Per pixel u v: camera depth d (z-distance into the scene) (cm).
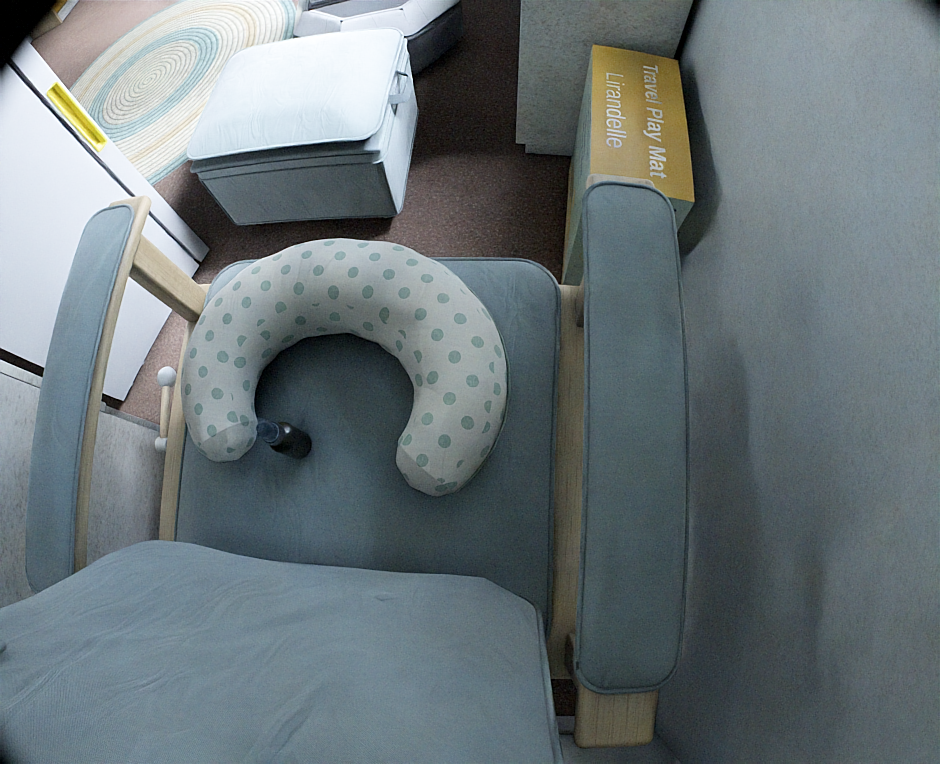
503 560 63.7
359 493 63.5
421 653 33.6
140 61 141.4
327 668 29.5
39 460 44.8
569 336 79.1
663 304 48.0
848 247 43.0
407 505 63.4
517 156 126.8
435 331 56.1
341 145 92.0
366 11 108.4
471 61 134.5
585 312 49.6
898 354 36.2
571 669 62.9
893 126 32.2
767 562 59.1
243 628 34.0
